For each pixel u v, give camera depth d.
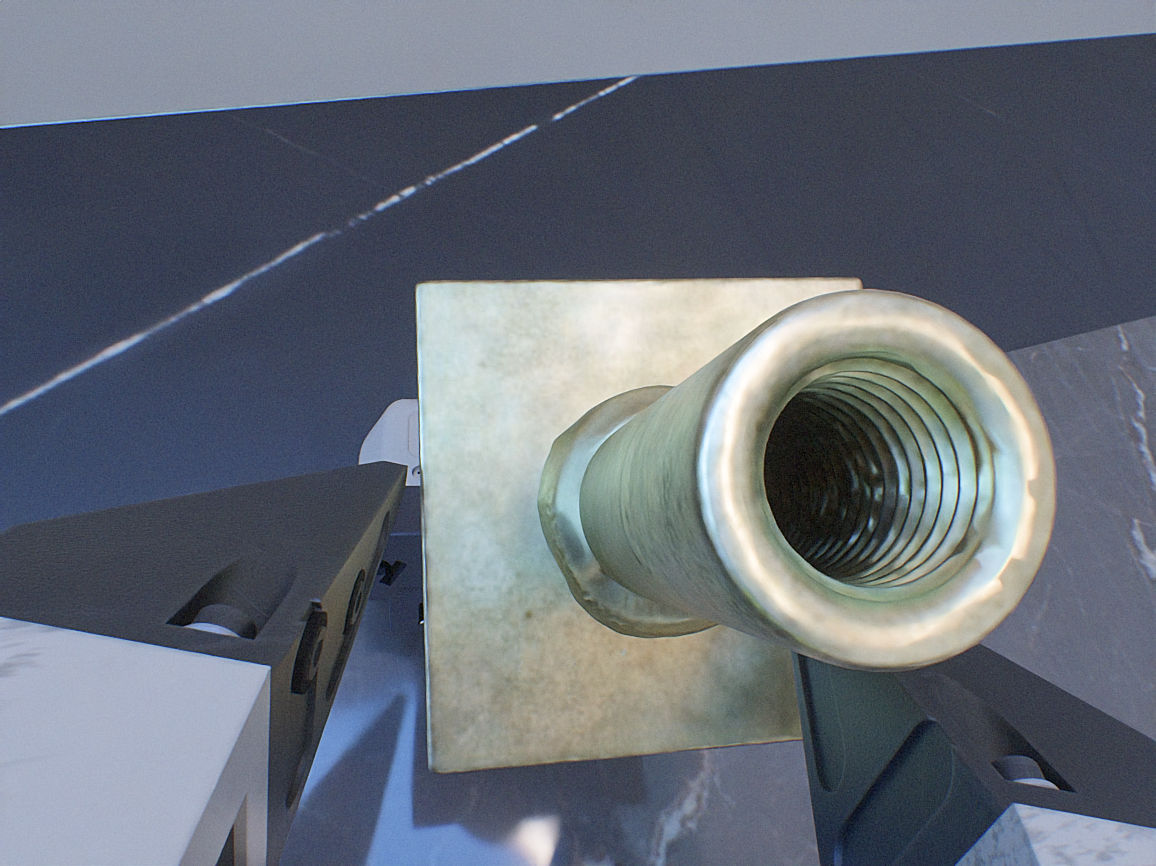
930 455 0.072
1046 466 0.064
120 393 0.228
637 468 0.082
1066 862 0.066
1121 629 0.253
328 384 0.242
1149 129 0.396
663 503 0.070
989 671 0.101
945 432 0.069
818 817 0.104
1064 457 0.283
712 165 0.322
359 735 0.197
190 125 0.280
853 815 0.097
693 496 0.061
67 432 0.220
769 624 0.060
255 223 0.266
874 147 0.348
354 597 0.100
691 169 0.319
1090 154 0.376
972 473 0.066
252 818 0.070
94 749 0.056
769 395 0.062
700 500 0.060
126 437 0.222
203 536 0.087
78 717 0.057
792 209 0.319
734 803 0.206
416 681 0.205
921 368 0.065
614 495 0.094
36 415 0.220
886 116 0.360
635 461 0.084
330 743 0.194
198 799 0.054
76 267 0.245
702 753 0.210
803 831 0.206
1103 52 0.423
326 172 0.282
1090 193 0.362
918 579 0.063
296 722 0.085
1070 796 0.076
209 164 0.274
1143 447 0.292
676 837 0.199
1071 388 0.299
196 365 0.237
